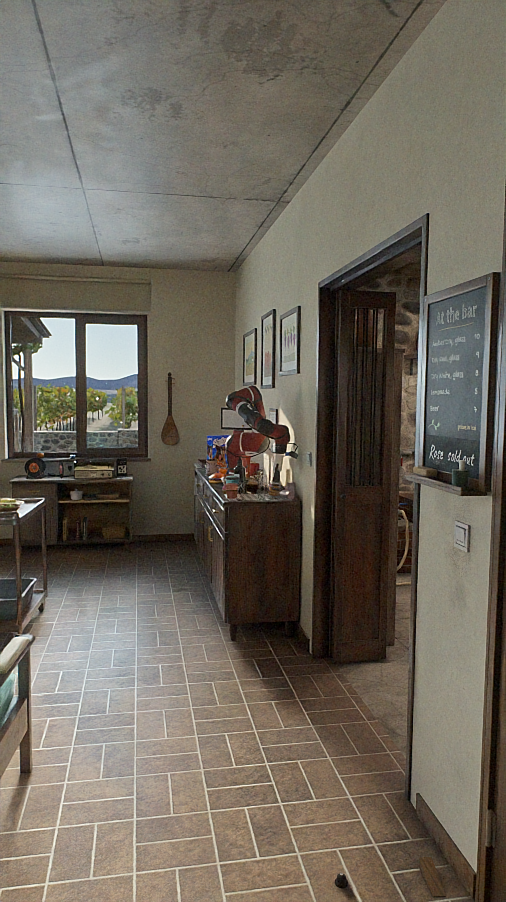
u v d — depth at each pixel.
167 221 4.753
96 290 6.386
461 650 2.026
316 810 2.357
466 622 1.994
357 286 3.499
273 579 3.978
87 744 2.790
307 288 3.837
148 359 6.554
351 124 3.033
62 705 3.141
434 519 2.206
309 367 3.803
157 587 5.110
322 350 3.583
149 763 2.650
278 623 4.317
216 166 3.616
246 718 3.031
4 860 2.088
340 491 3.551
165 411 6.630
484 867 1.875
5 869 2.049
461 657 2.026
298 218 4.041
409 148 2.390
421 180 2.291
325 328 3.576
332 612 3.689
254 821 2.293
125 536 6.416
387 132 2.598
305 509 3.915
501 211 1.789
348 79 2.619
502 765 1.808
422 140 2.281
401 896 1.953
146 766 2.628
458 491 1.869
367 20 2.210
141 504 6.669
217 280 6.607
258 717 3.041
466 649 1.995
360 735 2.887
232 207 4.389
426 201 2.252
